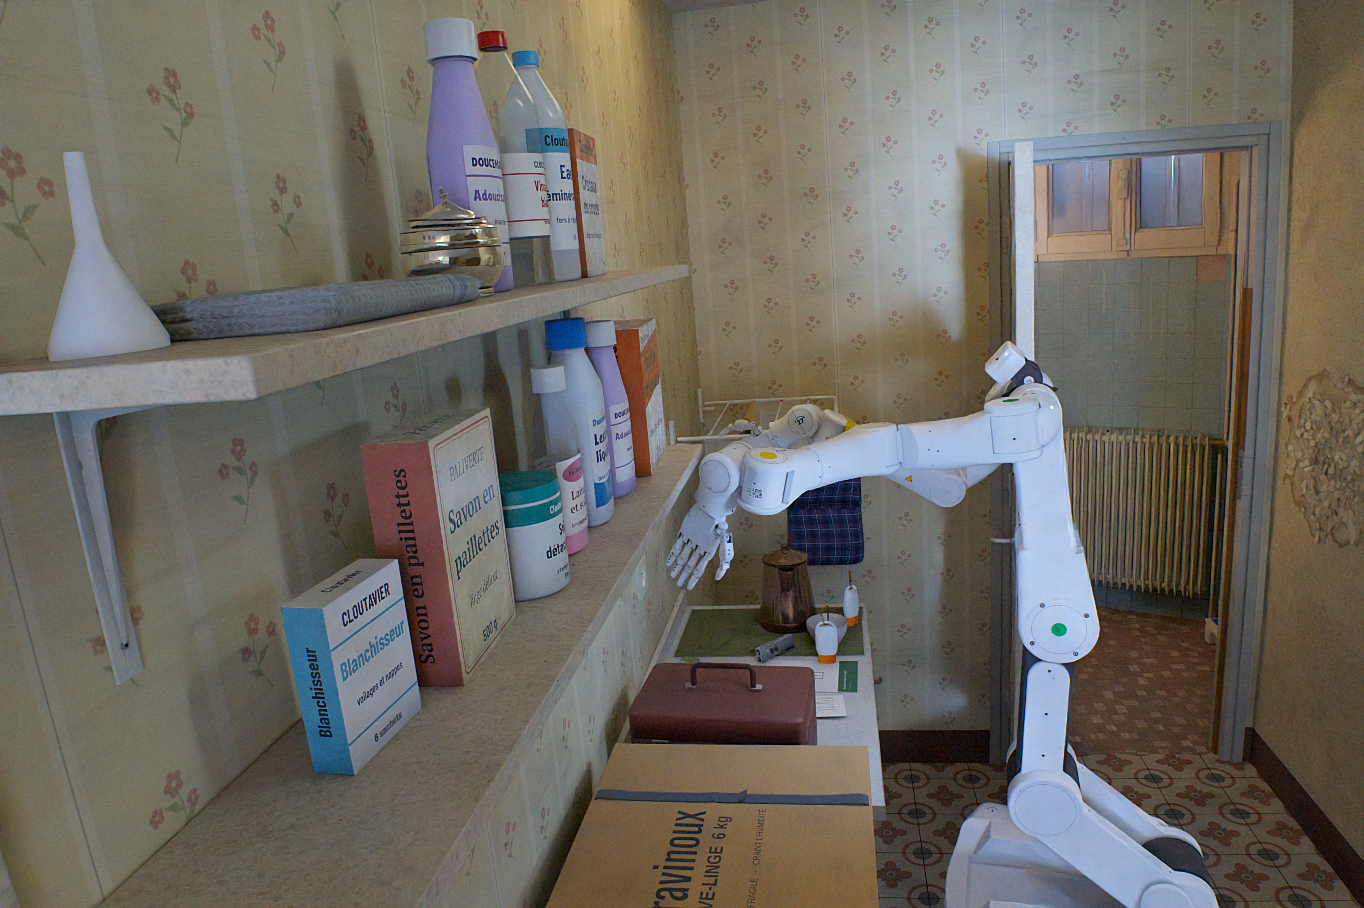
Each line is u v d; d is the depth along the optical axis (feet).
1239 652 9.575
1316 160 7.917
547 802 4.348
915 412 9.531
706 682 5.607
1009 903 6.425
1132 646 12.787
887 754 10.486
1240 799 9.192
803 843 4.069
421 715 2.370
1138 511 13.256
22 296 1.602
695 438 7.912
